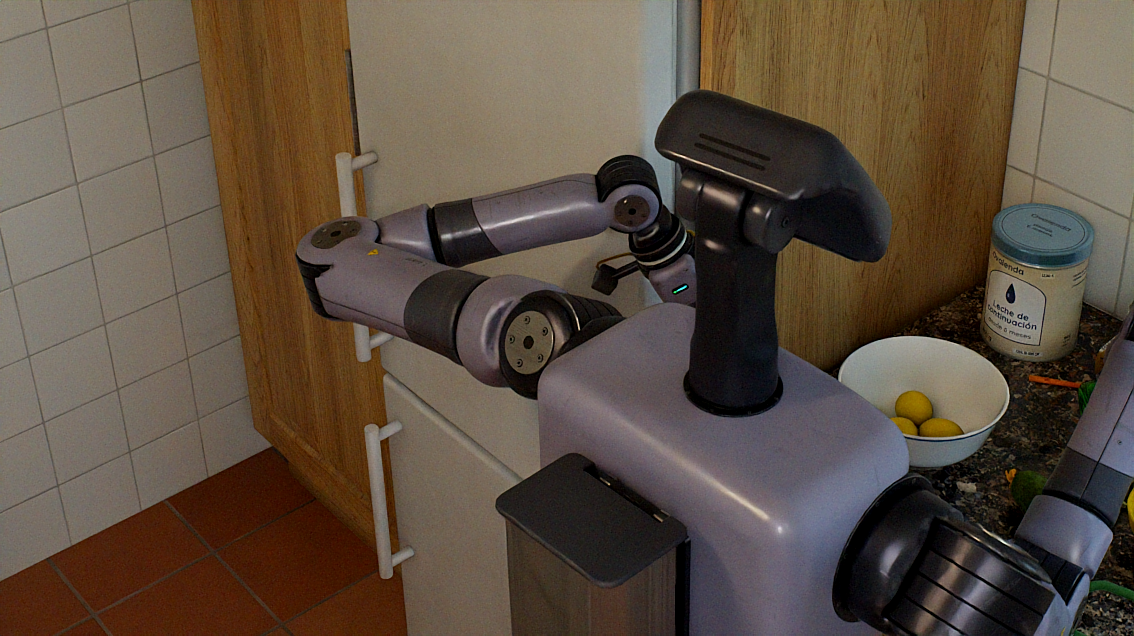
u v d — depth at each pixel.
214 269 3.177
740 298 1.251
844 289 2.131
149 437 3.225
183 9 2.919
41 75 2.787
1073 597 1.482
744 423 1.286
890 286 2.202
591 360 1.363
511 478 2.314
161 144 2.993
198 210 3.101
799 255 2.036
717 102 1.237
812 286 2.080
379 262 1.666
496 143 2.039
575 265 1.993
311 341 2.894
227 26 2.726
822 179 1.179
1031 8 2.161
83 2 2.787
